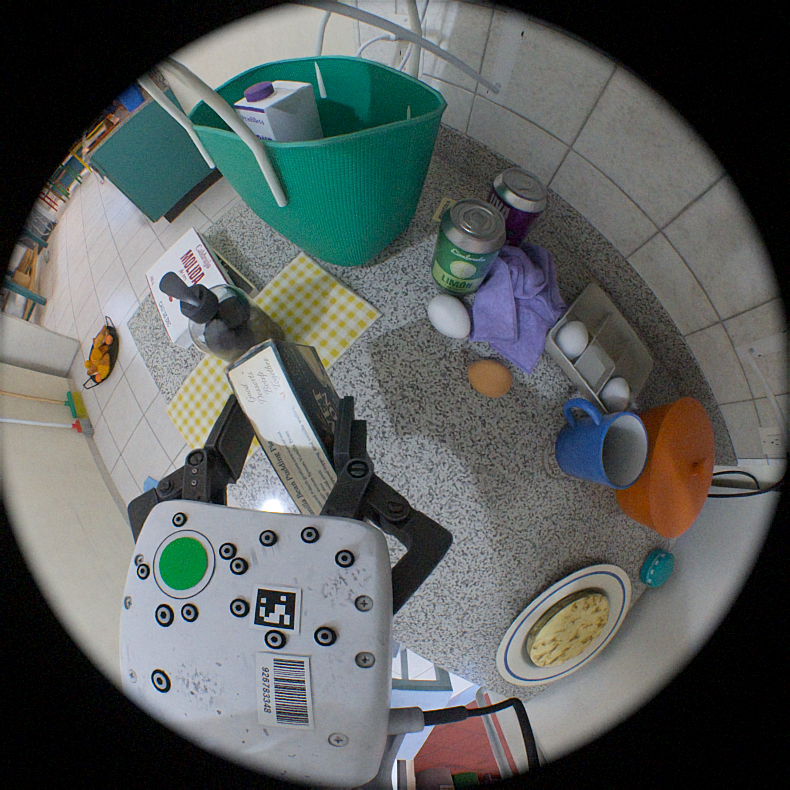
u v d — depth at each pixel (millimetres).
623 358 334
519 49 129
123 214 1451
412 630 293
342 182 181
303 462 142
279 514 91
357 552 83
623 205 225
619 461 268
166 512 82
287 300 345
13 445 502
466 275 282
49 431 835
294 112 196
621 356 313
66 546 575
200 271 302
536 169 287
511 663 265
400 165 189
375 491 115
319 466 142
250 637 54
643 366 322
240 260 357
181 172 1149
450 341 340
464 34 141
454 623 294
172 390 334
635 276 283
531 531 310
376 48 218
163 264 306
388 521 107
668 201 165
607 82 102
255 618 58
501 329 312
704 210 128
